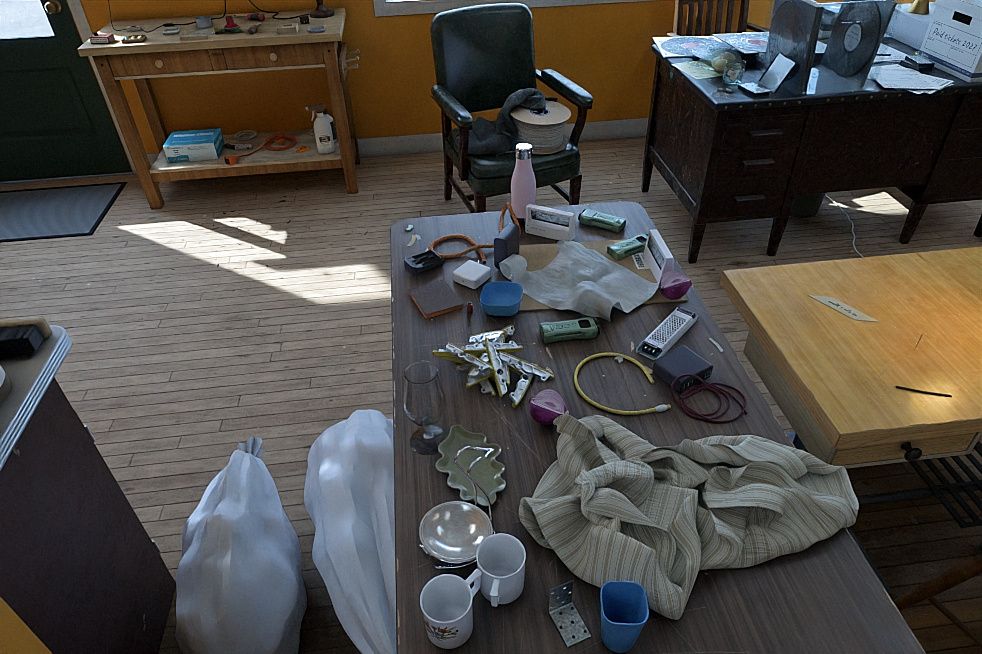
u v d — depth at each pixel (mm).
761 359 1559
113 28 3295
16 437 1186
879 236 3230
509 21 3125
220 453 2254
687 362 1400
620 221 1892
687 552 1038
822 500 1102
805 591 1036
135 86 3686
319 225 3447
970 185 3006
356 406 2412
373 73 3801
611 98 4066
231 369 2587
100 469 1527
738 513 1104
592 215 1922
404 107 3943
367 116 3949
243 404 2434
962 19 2862
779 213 2969
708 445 1192
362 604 1503
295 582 1581
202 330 2783
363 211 3553
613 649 961
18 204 3702
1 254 3299
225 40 3123
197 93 3749
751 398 1366
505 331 1413
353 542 1576
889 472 2123
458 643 964
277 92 3800
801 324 1511
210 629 1412
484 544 1022
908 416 1283
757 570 1066
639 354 1482
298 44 3205
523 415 1345
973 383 1349
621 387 1401
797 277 1655
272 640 1487
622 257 1769
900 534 1947
